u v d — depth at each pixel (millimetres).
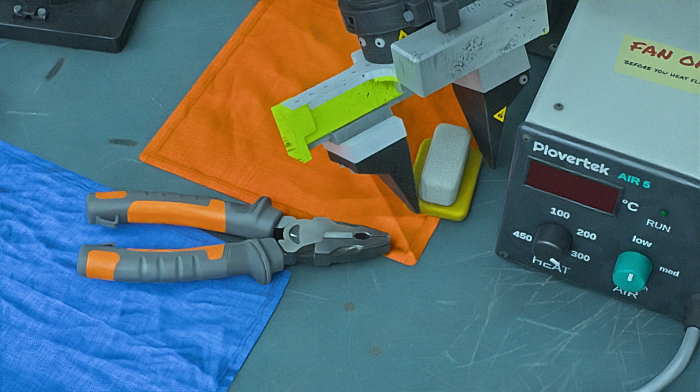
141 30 891
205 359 717
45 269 754
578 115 677
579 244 720
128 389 703
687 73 700
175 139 824
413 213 789
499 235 745
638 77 697
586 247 719
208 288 749
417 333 734
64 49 877
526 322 740
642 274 695
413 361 721
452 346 728
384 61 724
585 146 661
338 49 881
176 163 811
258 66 868
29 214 781
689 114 680
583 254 725
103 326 729
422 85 651
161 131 828
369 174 809
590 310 746
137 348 720
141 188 798
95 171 806
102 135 826
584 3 736
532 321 741
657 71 700
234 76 862
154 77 861
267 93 852
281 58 874
